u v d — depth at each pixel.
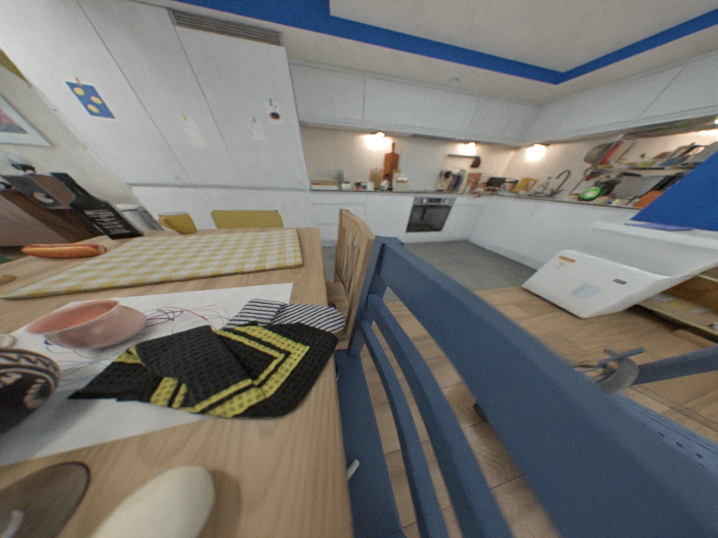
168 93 1.123
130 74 1.043
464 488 0.116
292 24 1.008
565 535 0.073
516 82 1.468
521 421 0.090
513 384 0.093
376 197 1.922
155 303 0.340
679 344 1.064
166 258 0.497
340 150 2.013
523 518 0.488
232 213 0.986
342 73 1.385
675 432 0.559
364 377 0.461
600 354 0.979
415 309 0.188
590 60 1.285
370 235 0.339
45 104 1.380
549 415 0.077
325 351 0.255
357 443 0.345
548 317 1.240
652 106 1.263
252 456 0.161
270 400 0.193
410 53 1.184
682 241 0.861
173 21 0.953
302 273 0.467
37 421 0.177
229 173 1.490
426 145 2.158
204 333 0.236
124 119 1.161
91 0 0.870
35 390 0.165
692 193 1.011
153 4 0.910
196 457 0.159
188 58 1.046
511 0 0.890
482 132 1.907
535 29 1.049
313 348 0.261
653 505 0.051
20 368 0.161
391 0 0.914
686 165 1.194
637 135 1.402
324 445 0.169
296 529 0.128
